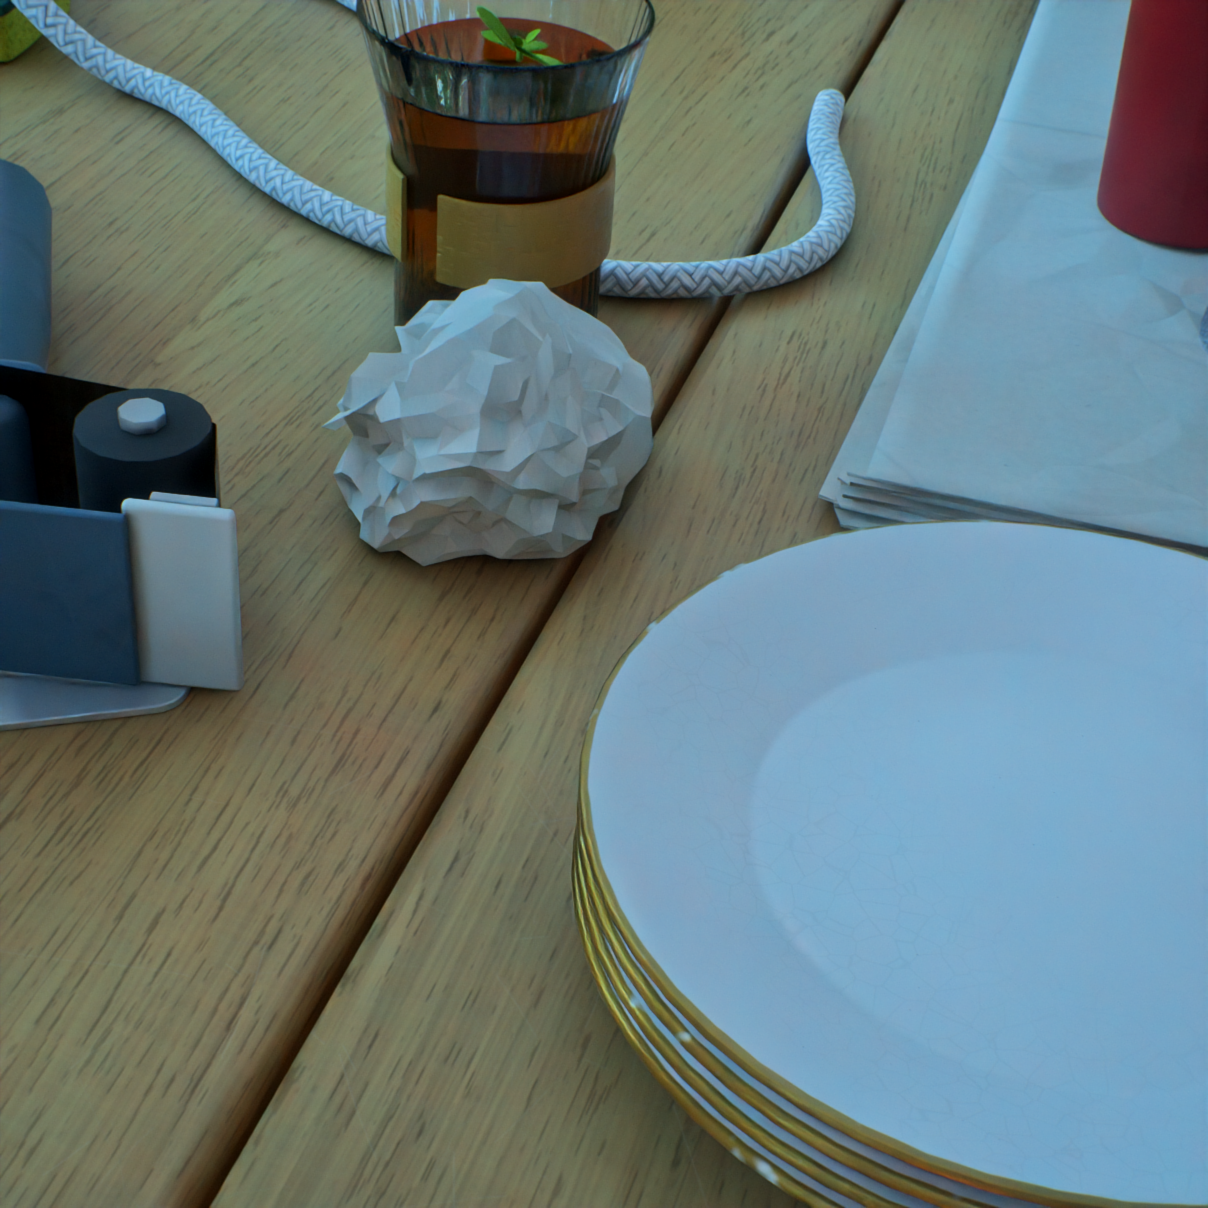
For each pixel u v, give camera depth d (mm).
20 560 526
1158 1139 407
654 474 641
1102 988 445
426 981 479
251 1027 466
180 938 485
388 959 483
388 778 530
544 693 559
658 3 922
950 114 850
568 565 612
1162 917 462
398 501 582
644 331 706
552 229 642
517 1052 464
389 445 589
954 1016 437
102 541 520
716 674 507
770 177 798
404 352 603
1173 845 480
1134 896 467
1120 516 597
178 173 776
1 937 482
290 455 638
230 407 657
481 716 559
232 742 538
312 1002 479
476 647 572
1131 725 512
